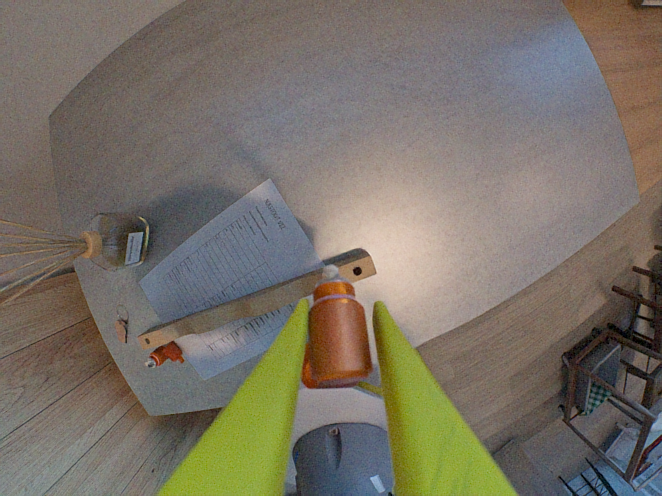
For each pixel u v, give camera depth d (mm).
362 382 497
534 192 281
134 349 333
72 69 248
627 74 245
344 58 271
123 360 338
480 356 1167
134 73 278
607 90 242
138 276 316
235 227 302
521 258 293
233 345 321
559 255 290
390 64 270
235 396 56
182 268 311
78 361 410
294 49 271
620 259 1056
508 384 1186
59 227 507
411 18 257
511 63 256
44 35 162
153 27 266
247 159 292
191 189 299
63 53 209
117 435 408
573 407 1068
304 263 304
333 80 276
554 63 248
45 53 186
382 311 97
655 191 964
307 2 259
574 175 273
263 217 299
